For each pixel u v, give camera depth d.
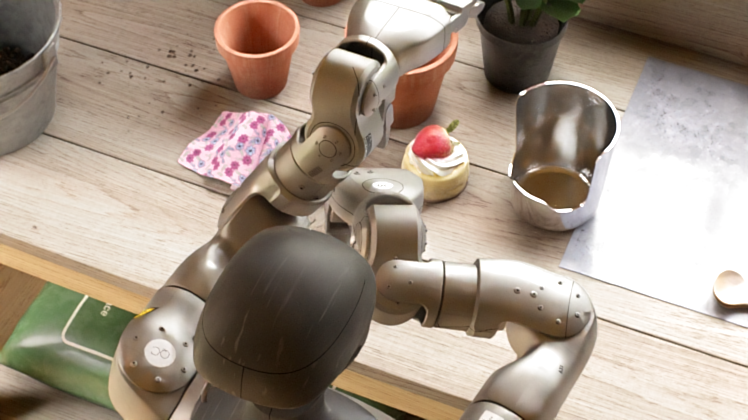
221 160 1.650
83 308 2.145
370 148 1.222
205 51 1.794
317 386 1.004
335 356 1.009
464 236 1.609
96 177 1.662
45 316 2.149
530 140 1.626
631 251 1.595
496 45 1.679
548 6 1.654
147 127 1.712
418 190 1.316
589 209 1.587
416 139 1.621
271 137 1.674
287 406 1.001
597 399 1.474
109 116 1.723
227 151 1.650
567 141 1.634
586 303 1.228
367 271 1.049
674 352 1.511
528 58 1.688
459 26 1.290
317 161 1.223
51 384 2.161
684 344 1.518
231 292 1.005
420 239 1.231
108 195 1.645
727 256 1.590
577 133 1.619
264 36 1.748
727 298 1.541
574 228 1.617
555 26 1.705
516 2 1.617
